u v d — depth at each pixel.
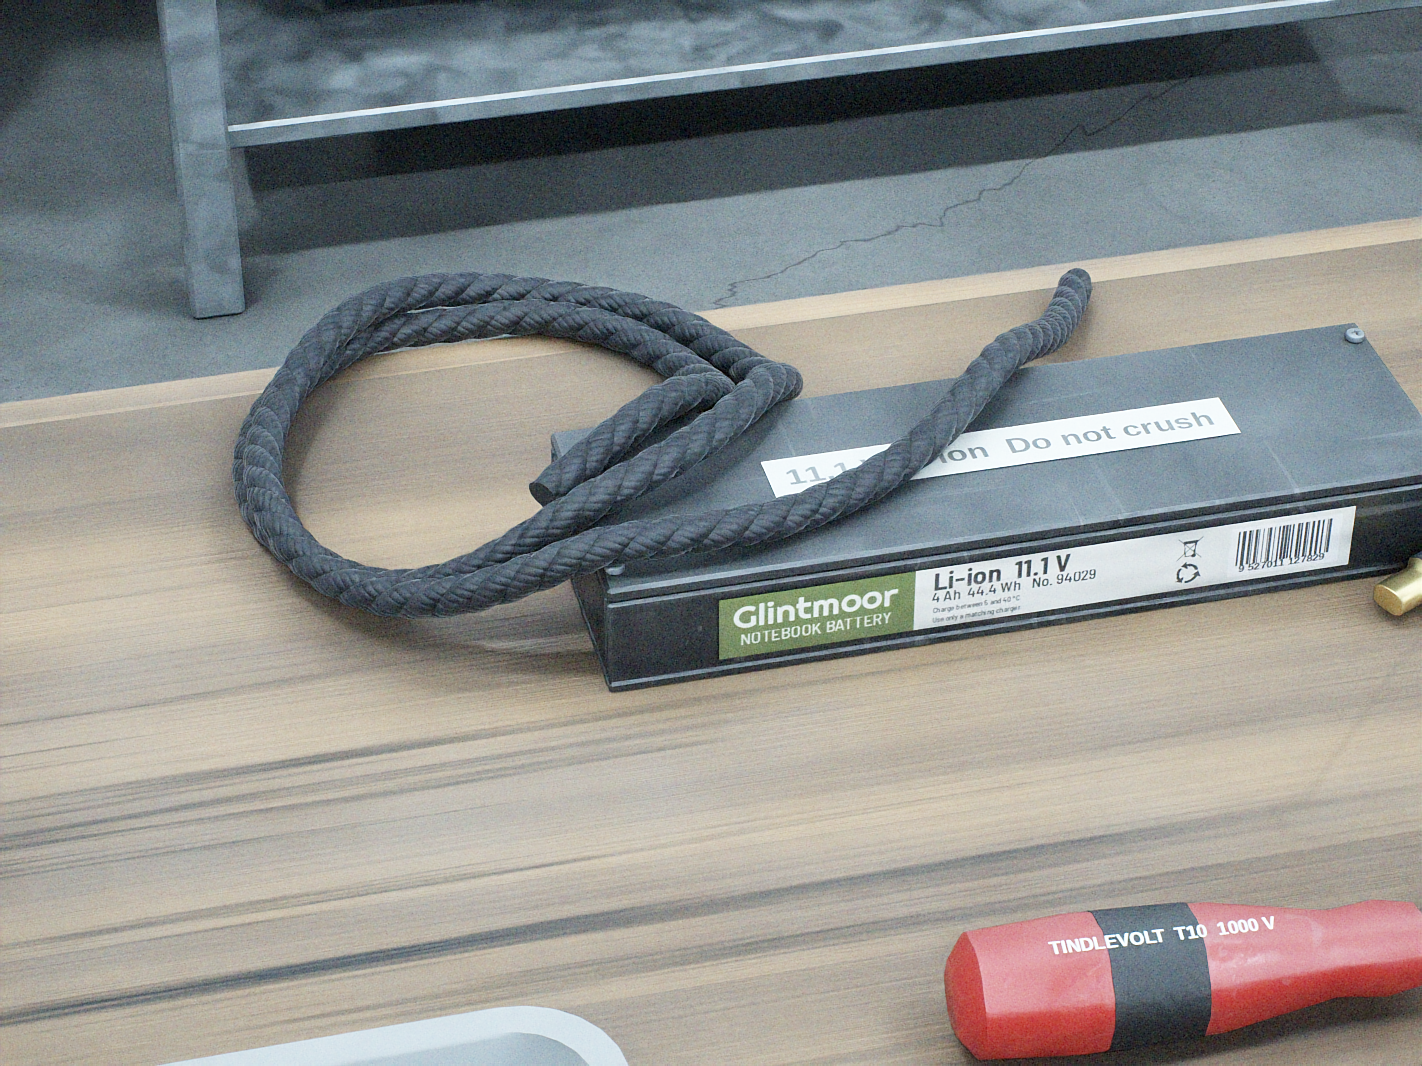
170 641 0.845
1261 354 0.891
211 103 2.506
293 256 2.685
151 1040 0.735
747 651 0.831
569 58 2.653
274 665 0.838
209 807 0.796
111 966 0.753
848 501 0.828
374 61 2.649
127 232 2.714
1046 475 0.848
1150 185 2.772
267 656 0.841
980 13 2.712
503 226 2.721
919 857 0.782
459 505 0.891
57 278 2.659
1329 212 2.739
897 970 0.752
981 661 0.839
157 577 0.866
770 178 2.781
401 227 2.720
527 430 0.918
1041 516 0.834
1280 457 0.854
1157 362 0.888
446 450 0.911
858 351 0.949
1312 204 2.748
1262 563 0.854
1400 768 0.807
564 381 0.937
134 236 2.709
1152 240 2.705
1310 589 0.862
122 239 2.705
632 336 0.938
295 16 2.707
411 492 0.896
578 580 0.852
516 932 0.761
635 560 0.811
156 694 0.829
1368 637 0.847
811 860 0.781
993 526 0.831
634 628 0.819
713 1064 0.729
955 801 0.797
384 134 2.838
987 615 0.842
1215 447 0.858
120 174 2.786
